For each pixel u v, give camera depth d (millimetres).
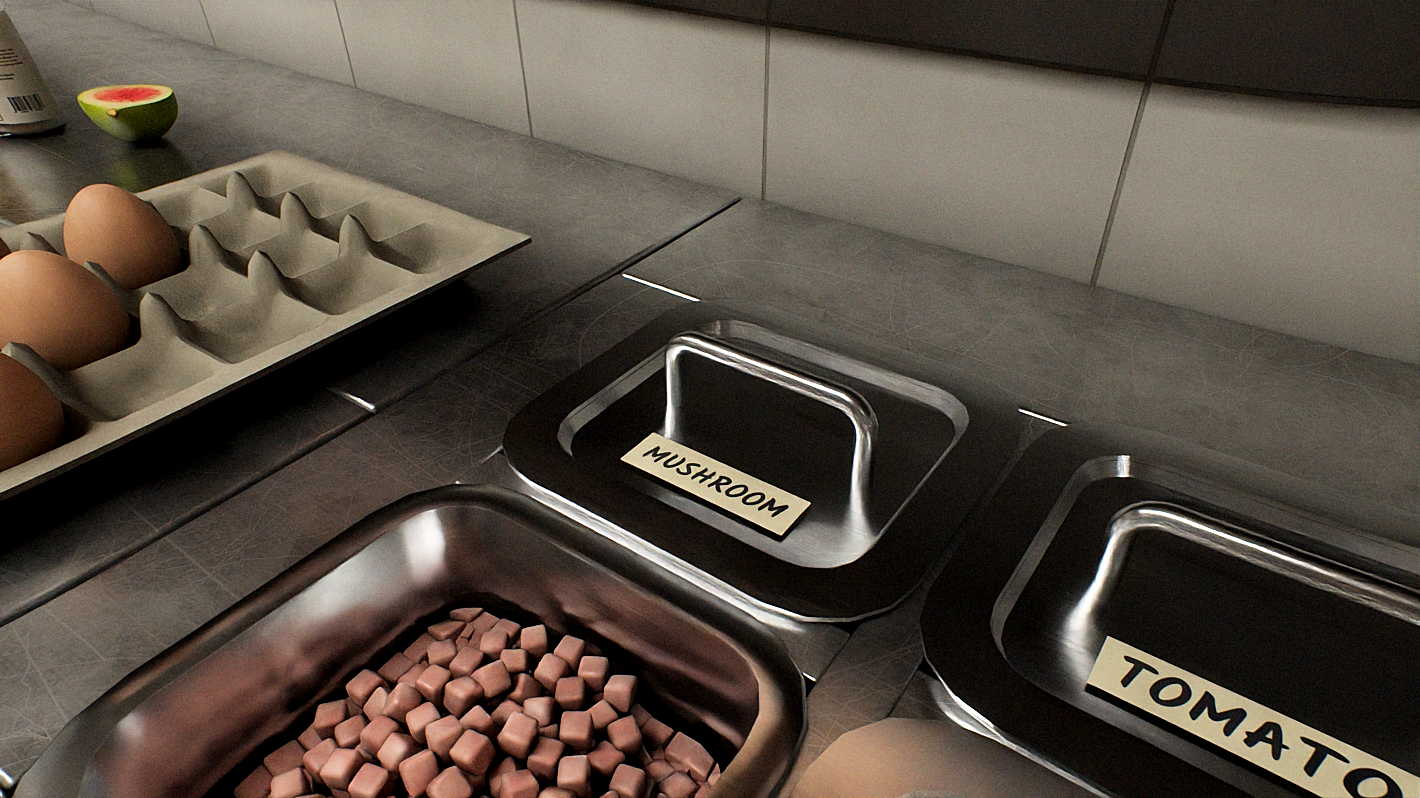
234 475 349
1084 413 374
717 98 549
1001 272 475
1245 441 358
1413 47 358
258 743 299
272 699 299
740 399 391
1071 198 453
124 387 381
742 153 557
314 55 770
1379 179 380
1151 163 424
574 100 619
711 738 304
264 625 288
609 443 367
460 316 446
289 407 385
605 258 496
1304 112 383
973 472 337
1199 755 251
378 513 326
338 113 698
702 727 305
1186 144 412
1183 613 292
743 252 500
